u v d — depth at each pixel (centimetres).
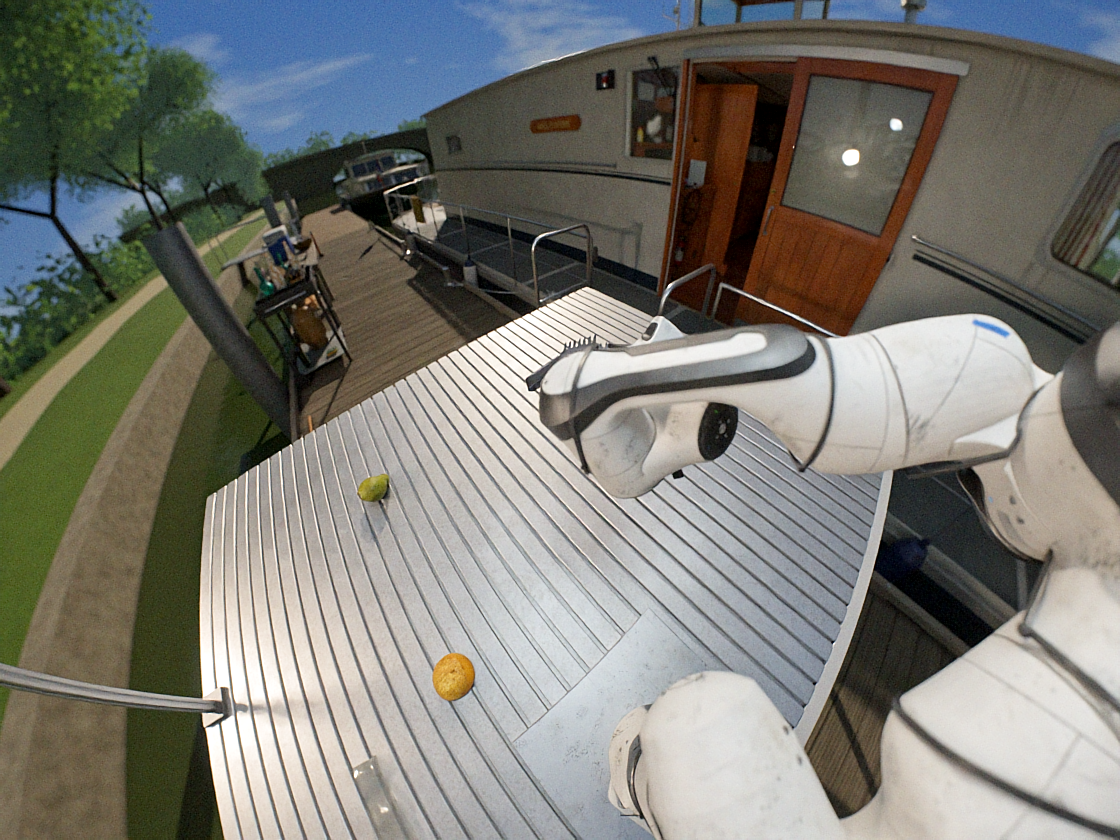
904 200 106.1
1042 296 65.3
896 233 116.9
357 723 36.1
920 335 14.2
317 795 26.5
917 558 90.6
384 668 43.3
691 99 175.9
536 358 102.7
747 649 41.1
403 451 78.1
